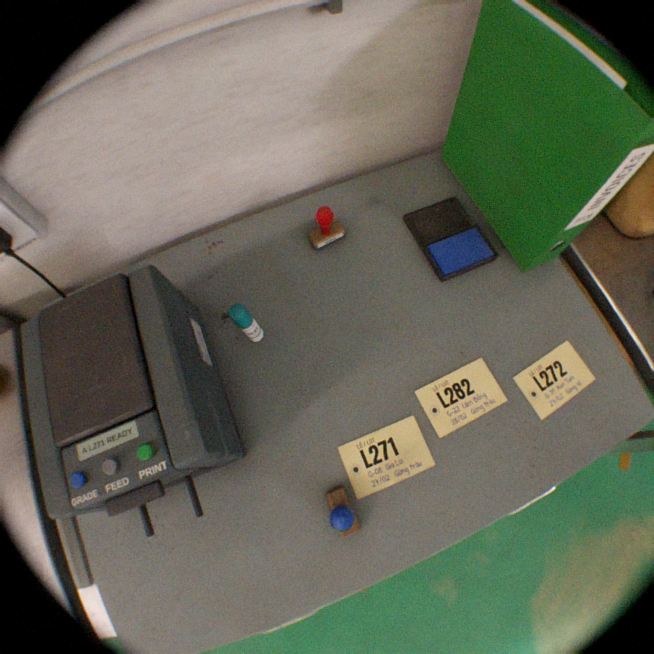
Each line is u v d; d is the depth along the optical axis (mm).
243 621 410
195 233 632
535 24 335
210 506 460
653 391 529
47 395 357
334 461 479
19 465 474
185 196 548
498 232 588
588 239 595
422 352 529
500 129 477
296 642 1070
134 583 423
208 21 318
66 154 392
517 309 551
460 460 476
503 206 547
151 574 428
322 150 586
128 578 425
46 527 452
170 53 349
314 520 453
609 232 601
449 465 474
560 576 1120
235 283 573
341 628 1086
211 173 531
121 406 346
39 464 331
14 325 559
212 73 394
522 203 503
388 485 466
